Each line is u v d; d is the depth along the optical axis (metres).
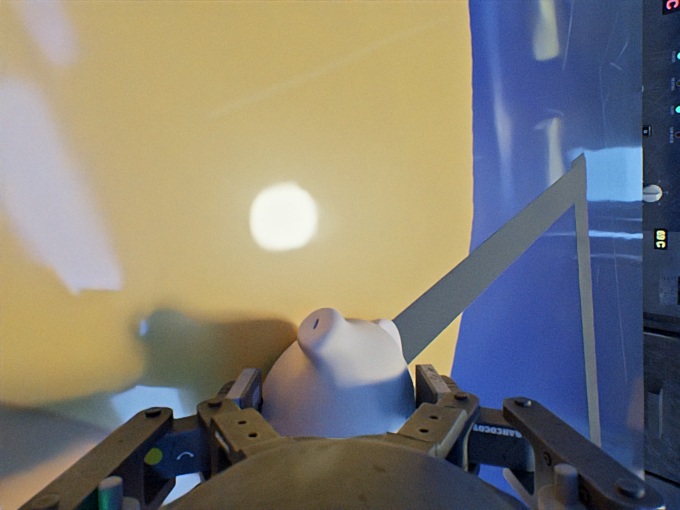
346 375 0.164
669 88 0.964
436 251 0.312
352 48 0.239
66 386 0.157
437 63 0.293
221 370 0.200
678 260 1.092
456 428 0.120
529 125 0.397
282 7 0.206
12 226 0.142
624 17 0.554
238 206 0.199
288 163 0.216
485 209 0.355
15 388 0.147
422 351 0.311
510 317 0.405
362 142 0.250
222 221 0.194
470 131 0.329
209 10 0.181
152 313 0.176
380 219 0.267
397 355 0.183
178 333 0.184
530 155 0.404
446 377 0.184
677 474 1.326
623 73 0.572
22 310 0.146
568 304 0.509
